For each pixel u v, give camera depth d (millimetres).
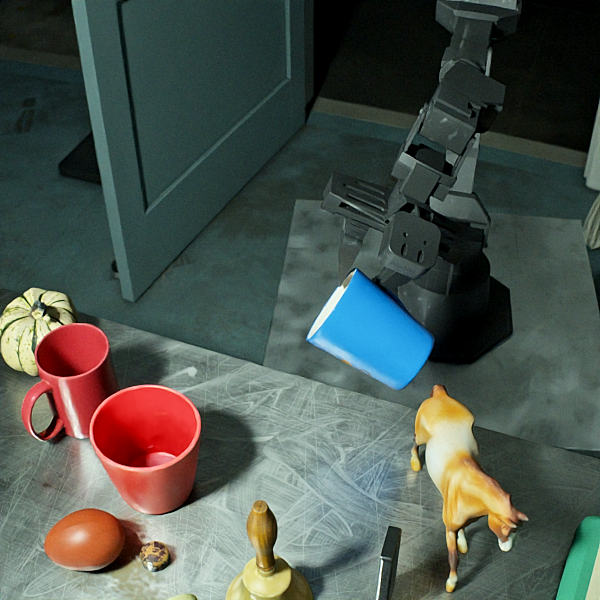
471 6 968
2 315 994
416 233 764
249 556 818
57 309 980
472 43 904
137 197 2255
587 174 2833
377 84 3306
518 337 1184
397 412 948
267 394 971
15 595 783
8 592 785
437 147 2978
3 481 883
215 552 822
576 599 723
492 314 1206
